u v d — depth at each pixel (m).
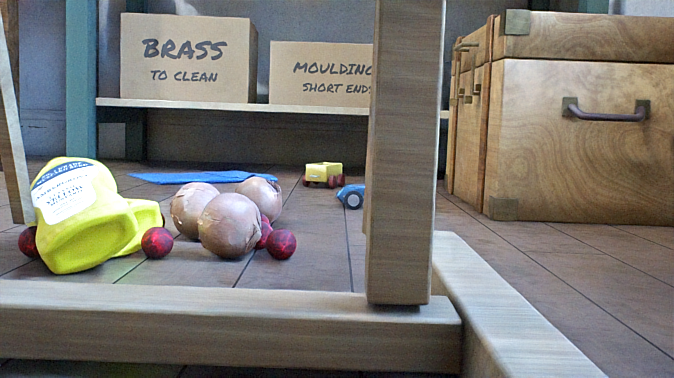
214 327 0.405
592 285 0.701
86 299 0.419
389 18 0.395
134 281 0.646
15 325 0.404
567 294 0.659
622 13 1.772
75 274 0.665
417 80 0.399
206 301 0.425
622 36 1.124
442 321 0.405
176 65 1.867
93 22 1.769
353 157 2.345
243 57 1.871
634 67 1.129
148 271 0.689
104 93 2.341
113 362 0.435
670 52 1.126
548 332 0.371
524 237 0.989
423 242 0.409
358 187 1.227
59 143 2.339
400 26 0.396
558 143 1.142
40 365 0.425
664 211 1.154
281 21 2.316
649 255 0.883
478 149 1.298
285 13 2.313
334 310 0.416
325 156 2.345
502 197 1.152
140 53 1.860
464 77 1.468
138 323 0.404
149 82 1.869
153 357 0.406
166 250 0.744
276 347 0.406
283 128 2.341
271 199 0.980
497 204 1.151
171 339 0.405
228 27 1.861
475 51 1.361
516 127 1.139
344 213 1.172
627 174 1.148
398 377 0.428
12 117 0.630
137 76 1.866
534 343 0.351
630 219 1.156
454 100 1.467
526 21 1.119
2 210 1.060
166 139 2.338
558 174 1.148
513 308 0.418
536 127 1.139
